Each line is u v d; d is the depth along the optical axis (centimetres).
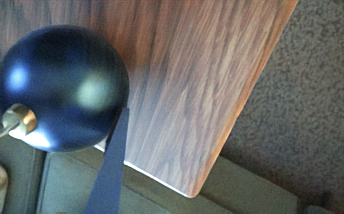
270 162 112.4
